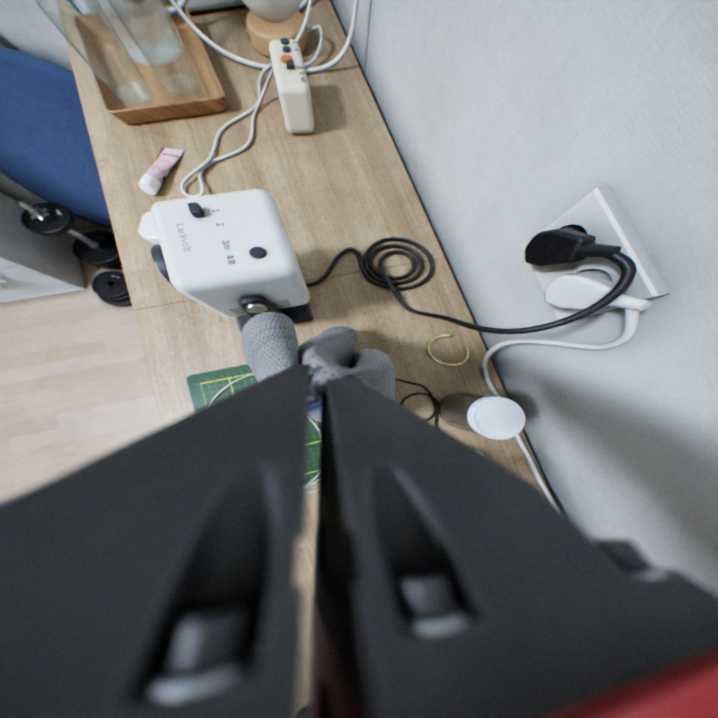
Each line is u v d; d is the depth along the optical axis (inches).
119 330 40.00
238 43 16.47
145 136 14.96
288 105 13.74
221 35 16.50
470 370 13.74
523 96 8.08
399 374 13.48
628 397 8.17
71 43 15.74
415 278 14.20
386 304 14.09
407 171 16.32
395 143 16.55
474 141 10.50
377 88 16.35
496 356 14.05
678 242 5.93
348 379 2.44
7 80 23.09
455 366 13.73
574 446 10.97
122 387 38.62
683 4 4.81
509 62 8.13
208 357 13.06
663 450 7.73
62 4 16.19
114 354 39.35
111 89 15.10
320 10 17.32
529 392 12.51
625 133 6.15
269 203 8.63
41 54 22.79
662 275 6.39
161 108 14.41
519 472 12.99
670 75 5.23
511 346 12.61
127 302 39.87
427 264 14.63
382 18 13.45
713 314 5.79
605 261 7.12
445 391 13.47
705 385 6.33
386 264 14.49
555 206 8.30
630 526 9.70
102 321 40.08
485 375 13.46
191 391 12.65
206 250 8.13
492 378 13.73
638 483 8.82
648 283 6.41
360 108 16.17
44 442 36.77
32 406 37.47
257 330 3.78
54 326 39.54
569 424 10.82
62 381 38.28
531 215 9.21
